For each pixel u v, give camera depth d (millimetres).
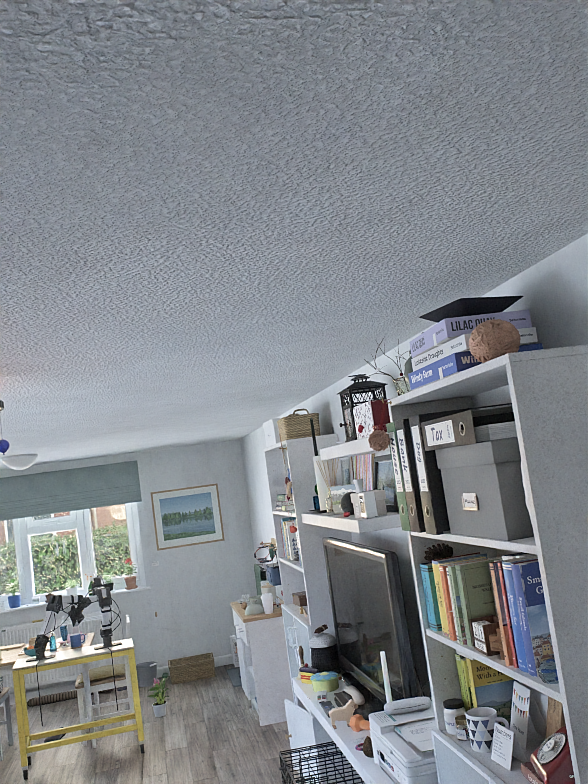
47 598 7611
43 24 708
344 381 3837
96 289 1618
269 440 4631
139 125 926
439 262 1789
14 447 5280
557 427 1542
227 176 1117
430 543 2271
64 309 1747
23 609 7512
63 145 951
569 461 1538
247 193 1194
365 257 1658
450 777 2106
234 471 8109
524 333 1844
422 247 1640
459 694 2229
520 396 1536
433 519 1995
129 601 7749
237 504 8071
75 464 7822
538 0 779
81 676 6094
